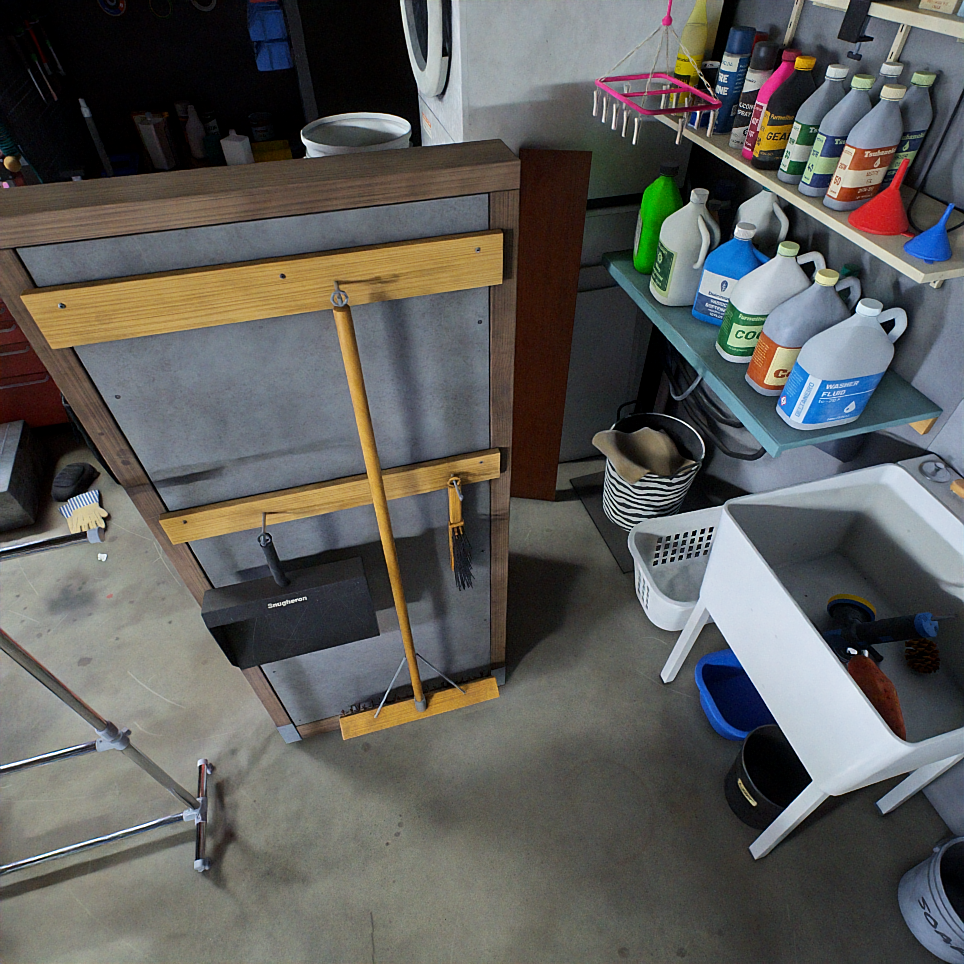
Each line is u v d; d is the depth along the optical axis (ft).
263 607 3.864
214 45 8.857
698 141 5.462
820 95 4.255
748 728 6.141
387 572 4.591
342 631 4.429
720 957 4.880
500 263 2.984
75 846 5.295
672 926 5.023
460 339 3.311
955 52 4.140
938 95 4.306
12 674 6.625
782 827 4.785
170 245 2.582
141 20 8.455
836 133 4.147
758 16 5.764
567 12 5.334
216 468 3.471
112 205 2.414
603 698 6.385
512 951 4.917
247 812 5.648
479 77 5.500
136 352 2.868
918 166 4.550
